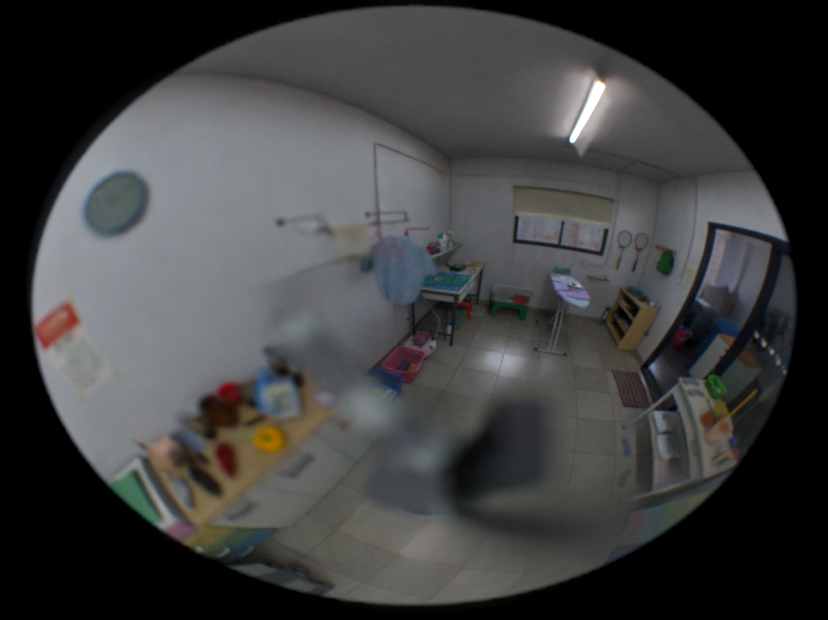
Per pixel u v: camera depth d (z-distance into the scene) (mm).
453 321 2188
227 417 548
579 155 1394
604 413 1226
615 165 1307
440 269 2769
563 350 2156
